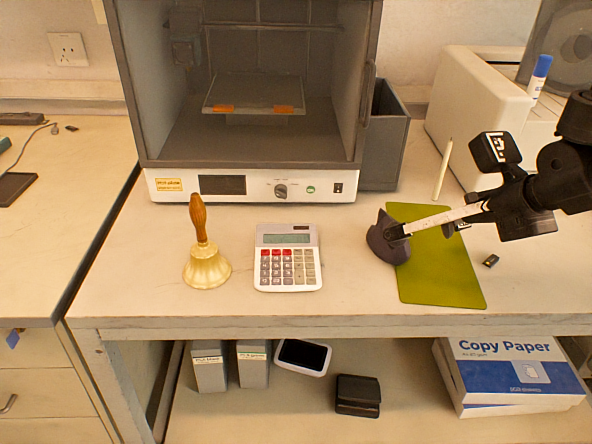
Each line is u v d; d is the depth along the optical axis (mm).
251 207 854
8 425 857
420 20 1086
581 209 420
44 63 1120
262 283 660
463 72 914
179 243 757
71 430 879
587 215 865
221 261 683
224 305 643
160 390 1222
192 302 646
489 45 1131
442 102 1032
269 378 1139
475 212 506
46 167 957
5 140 1001
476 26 1100
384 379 1147
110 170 955
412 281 691
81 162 980
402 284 685
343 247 761
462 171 918
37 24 1062
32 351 711
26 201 848
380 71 1164
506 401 1034
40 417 846
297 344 1191
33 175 906
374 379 1104
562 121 403
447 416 1068
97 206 841
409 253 704
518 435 1034
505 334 679
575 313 652
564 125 400
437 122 1065
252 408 1070
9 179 899
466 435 1030
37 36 1079
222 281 676
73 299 705
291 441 1007
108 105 1197
